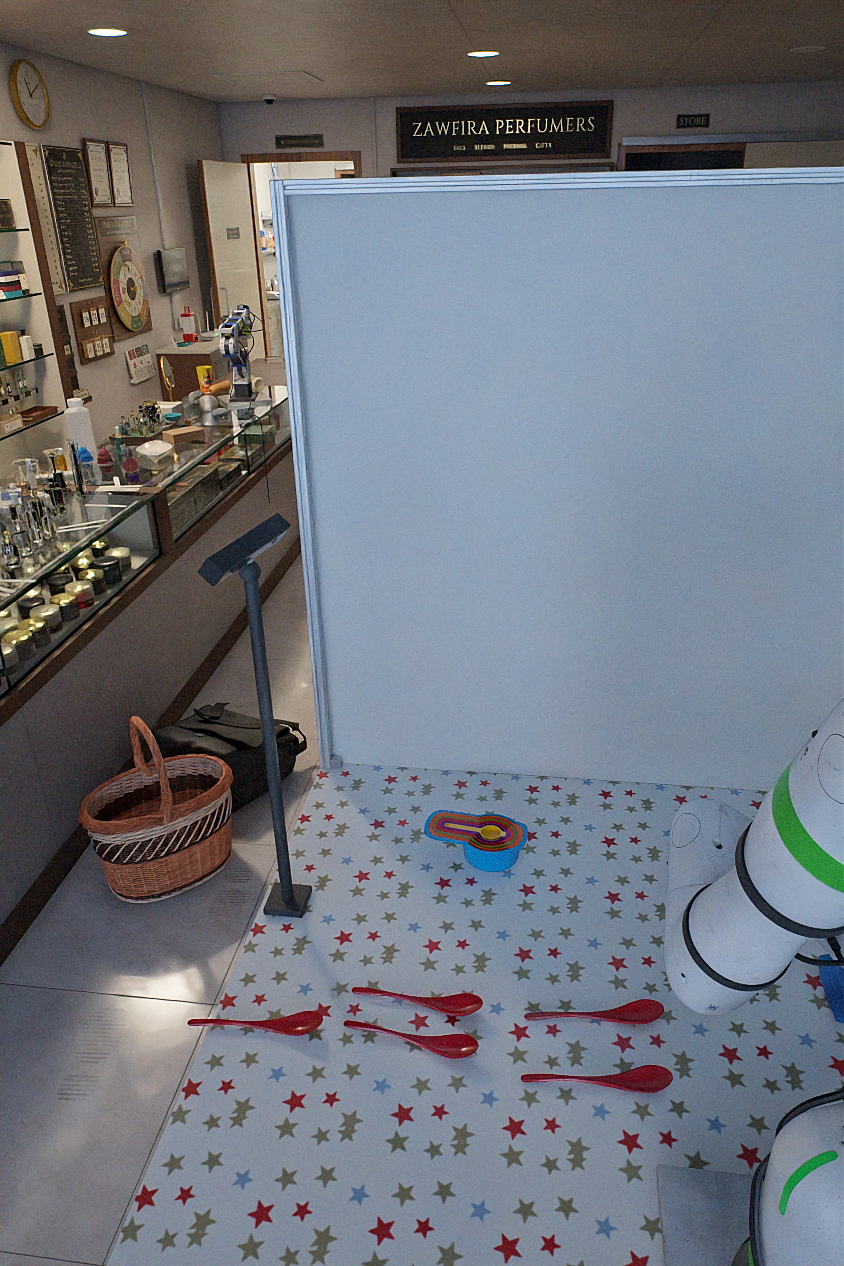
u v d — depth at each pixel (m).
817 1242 0.690
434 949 1.250
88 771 2.716
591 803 1.545
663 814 1.514
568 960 1.227
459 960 1.231
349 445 1.393
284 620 4.174
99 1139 1.864
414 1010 1.156
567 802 1.549
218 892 2.528
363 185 1.210
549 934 1.272
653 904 1.322
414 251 1.253
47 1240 1.683
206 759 2.645
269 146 7.389
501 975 1.206
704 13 4.134
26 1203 1.747
